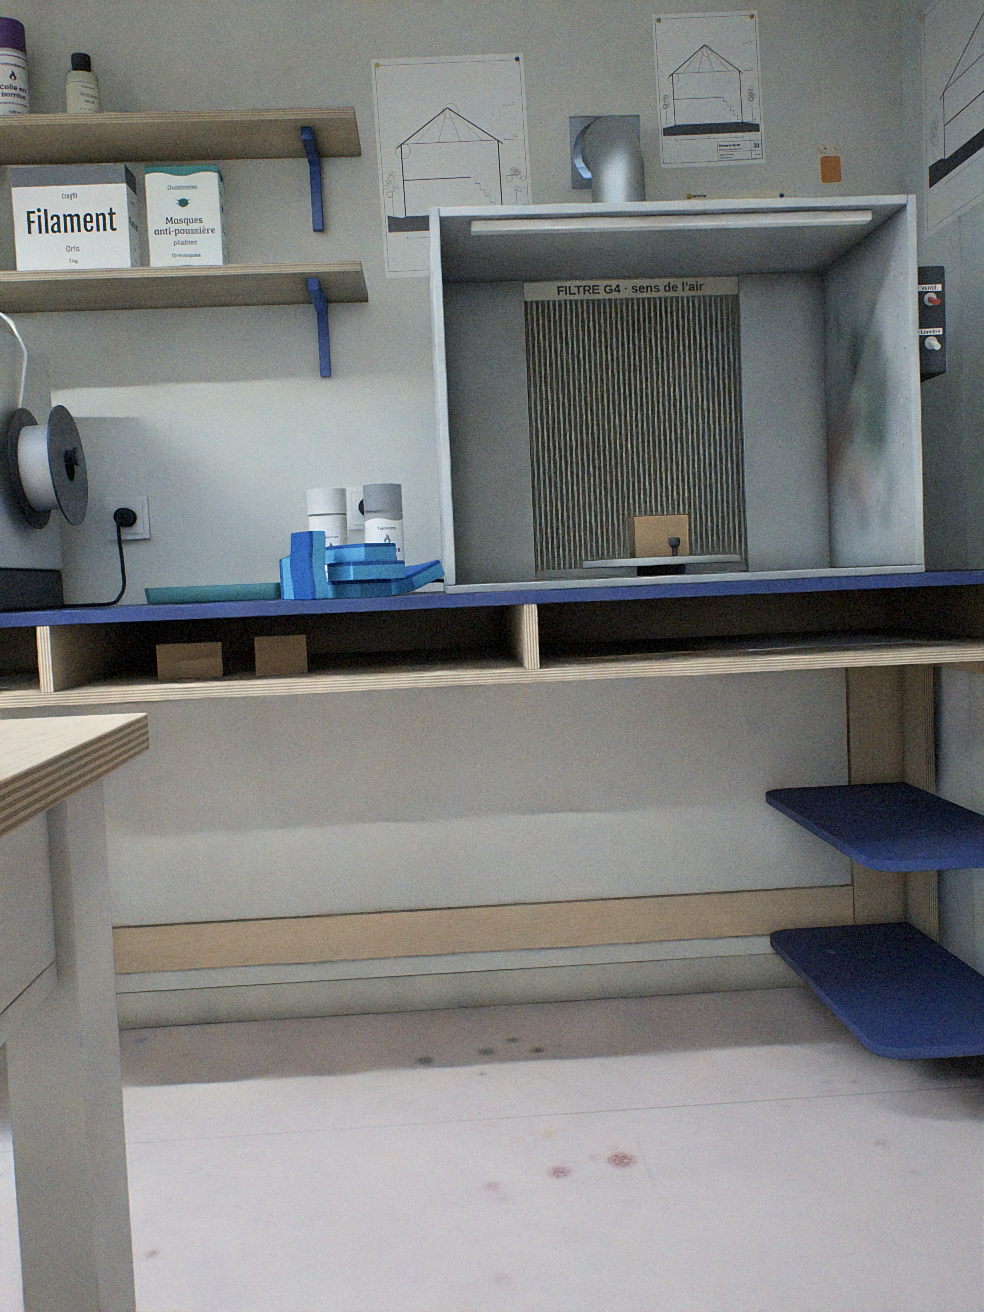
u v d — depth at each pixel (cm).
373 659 213.4
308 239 234.7
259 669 186.1
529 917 242.7
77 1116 62.9
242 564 237.5
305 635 186.2
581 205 174.9
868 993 206.6
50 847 62.1
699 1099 197.7
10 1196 175.5
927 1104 192.3
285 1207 169.0
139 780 238.8
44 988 60.3
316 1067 217.8
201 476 236.1
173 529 236.4
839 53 238.4
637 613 240.5
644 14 235.8
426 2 233.4
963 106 213.0
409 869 242.8
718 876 246.5
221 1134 192.6
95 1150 64.1
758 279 215.7
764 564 218.7
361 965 243.4
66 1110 62.9
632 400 217.3
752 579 179.5
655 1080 205.8
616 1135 186.3
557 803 243.8
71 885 62.3
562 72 235.6
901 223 180.1
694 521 222.8
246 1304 146.4
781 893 245.3
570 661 186.9
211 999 241.4
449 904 243.7
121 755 63.7
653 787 244.7
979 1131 182.5
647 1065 212.3
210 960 239.6
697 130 237.4
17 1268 156.5
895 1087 199.0
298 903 242.0
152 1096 208.3
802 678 245.1
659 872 245.8
